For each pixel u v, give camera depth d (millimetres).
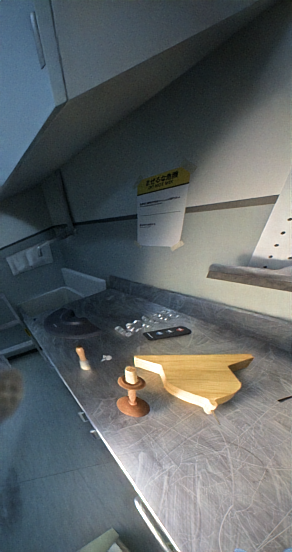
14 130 342
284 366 367
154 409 388
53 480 948
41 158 456
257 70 256
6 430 1269
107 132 493
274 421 309
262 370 375
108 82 228
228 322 463
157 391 415
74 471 947
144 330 577
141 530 720
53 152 450
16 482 1000
